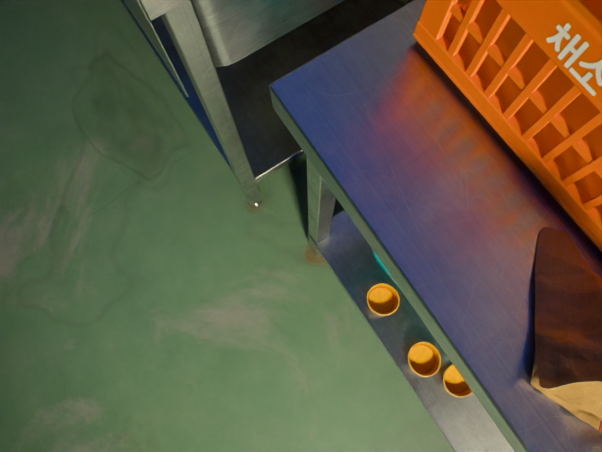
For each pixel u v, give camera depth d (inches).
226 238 52.63
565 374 14.41
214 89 28.45
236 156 38.51
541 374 14.68
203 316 50.60
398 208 16.68
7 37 58.80
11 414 48.28
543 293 15.62
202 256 52.15
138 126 55.89
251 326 50.34
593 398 13.45
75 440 47.68
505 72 14.81
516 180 16.92
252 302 50.94
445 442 47.57
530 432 14.92
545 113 14.36
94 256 52.18
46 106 56.53
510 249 16.32
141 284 51.43
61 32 58.95
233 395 48.68
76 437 47.75
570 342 14.61
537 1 12.09
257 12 26.73
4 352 49.75
